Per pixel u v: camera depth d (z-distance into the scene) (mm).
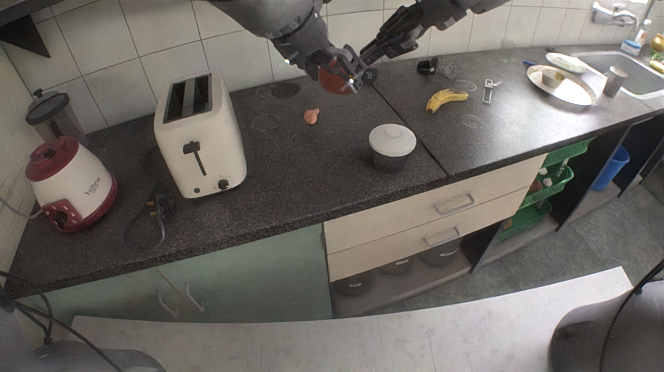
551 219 1494
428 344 534
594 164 1180
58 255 574
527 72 1022
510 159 746
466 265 1356
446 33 1104
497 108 891
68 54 725
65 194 552
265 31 343
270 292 837
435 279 1321
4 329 213
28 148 715
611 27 1325
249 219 638
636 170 1470
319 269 828
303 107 917
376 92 962
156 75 882
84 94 824
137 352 504
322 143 796
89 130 909
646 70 1198
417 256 1408
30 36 609
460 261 1373
